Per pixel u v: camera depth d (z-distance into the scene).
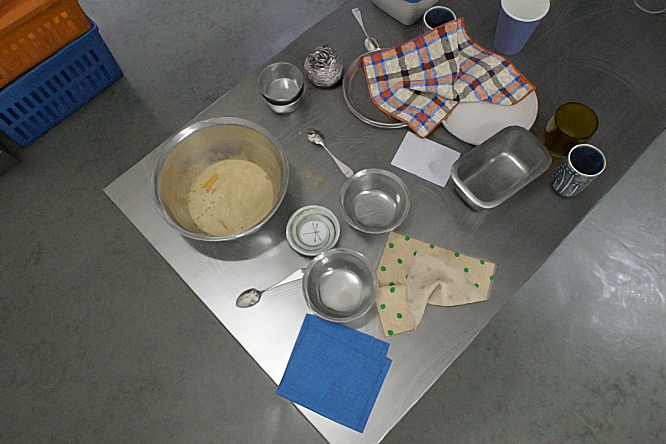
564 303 1.770
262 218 0.924
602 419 1.628
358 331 0.849
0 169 1.998
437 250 0.899
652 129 0.980
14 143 2.078
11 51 1.755
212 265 0.902
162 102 2.133
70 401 1.694
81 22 1.865
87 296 1.828
